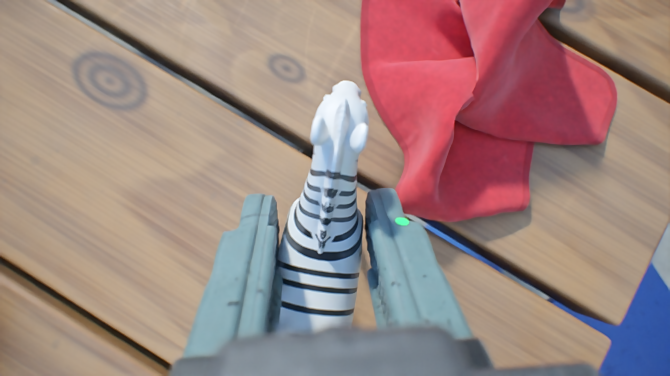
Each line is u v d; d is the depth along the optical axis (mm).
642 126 214
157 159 204
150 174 203
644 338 371
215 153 205
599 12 222
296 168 205
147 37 212
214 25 214
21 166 201
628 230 207
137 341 193
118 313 193
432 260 100
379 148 208
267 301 91
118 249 197
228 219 201
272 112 209
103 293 194
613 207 208
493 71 172
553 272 203
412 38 215
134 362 192
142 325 193
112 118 206
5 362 189
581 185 209
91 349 191
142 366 192
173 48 212
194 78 223
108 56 210
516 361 196
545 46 212
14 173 201
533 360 197
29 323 192
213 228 200
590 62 216
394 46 214
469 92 176
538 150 211
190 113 207
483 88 175
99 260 196
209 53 212
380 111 208
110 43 211
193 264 198
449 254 202
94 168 202
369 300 198
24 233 197
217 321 82
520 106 204
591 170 210
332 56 214
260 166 205
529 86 207
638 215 208
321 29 216
